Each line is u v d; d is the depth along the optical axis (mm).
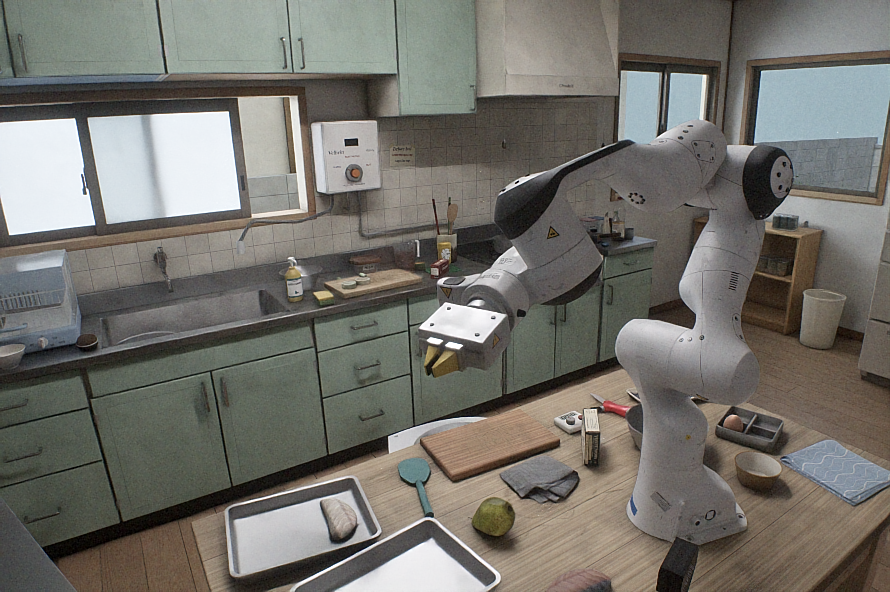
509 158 3471
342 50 2409
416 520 1087
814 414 3021
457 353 695
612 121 3880
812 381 3397
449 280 819
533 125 3509
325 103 2788
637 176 815
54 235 2354
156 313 2488
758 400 3201
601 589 888
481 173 3386
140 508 2217
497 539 1030
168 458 2232
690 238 4696
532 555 987
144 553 2157
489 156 3387
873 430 2833
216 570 966
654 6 3837
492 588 877
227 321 2667
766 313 4354
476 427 1376
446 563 972
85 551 2162
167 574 2052
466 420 2300
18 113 2178
